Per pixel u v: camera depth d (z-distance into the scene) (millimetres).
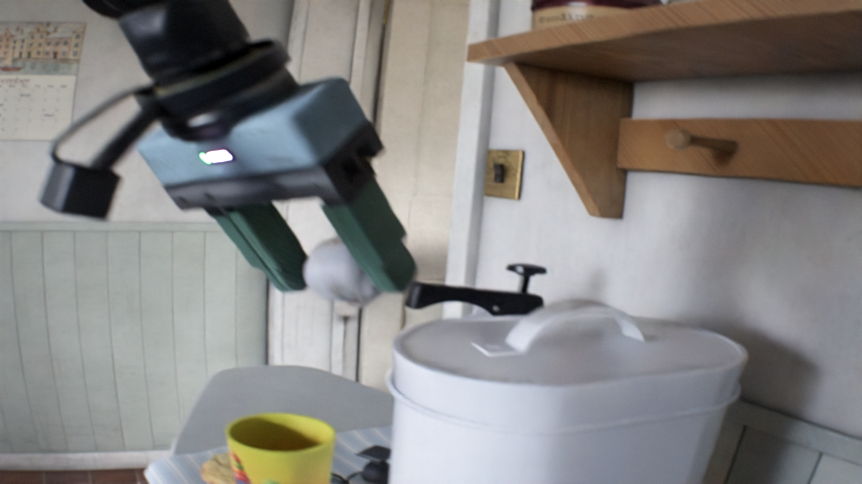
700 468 444
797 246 561
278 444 521
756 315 599
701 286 663
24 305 1740
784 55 475
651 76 679
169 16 243
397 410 452
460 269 1038
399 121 1938
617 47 534
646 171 733
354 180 304
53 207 225
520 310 704
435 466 413
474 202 1017
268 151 276
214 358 2036
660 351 465
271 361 2003
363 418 790
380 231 323
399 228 338
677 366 427
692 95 668
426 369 408
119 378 1904
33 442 1788
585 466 400
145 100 261
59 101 1698
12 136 1652
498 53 633
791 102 560
